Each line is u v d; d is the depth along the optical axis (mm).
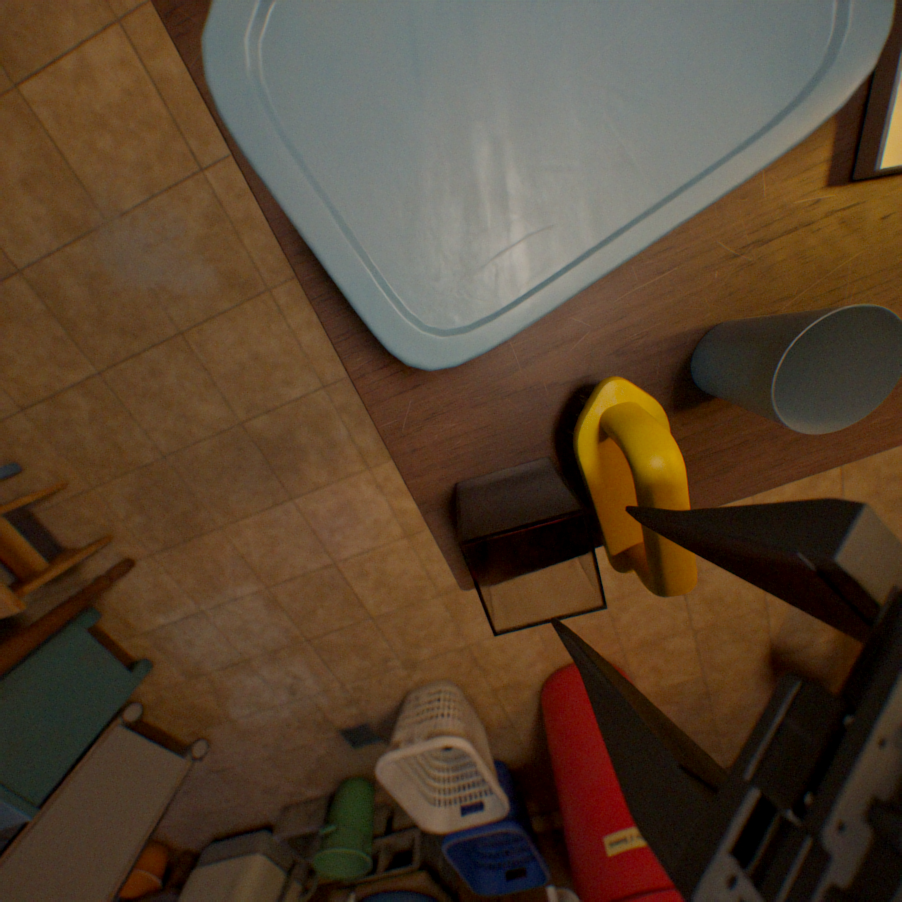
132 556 1220
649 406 208
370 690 1480
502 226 119
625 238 119
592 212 118
